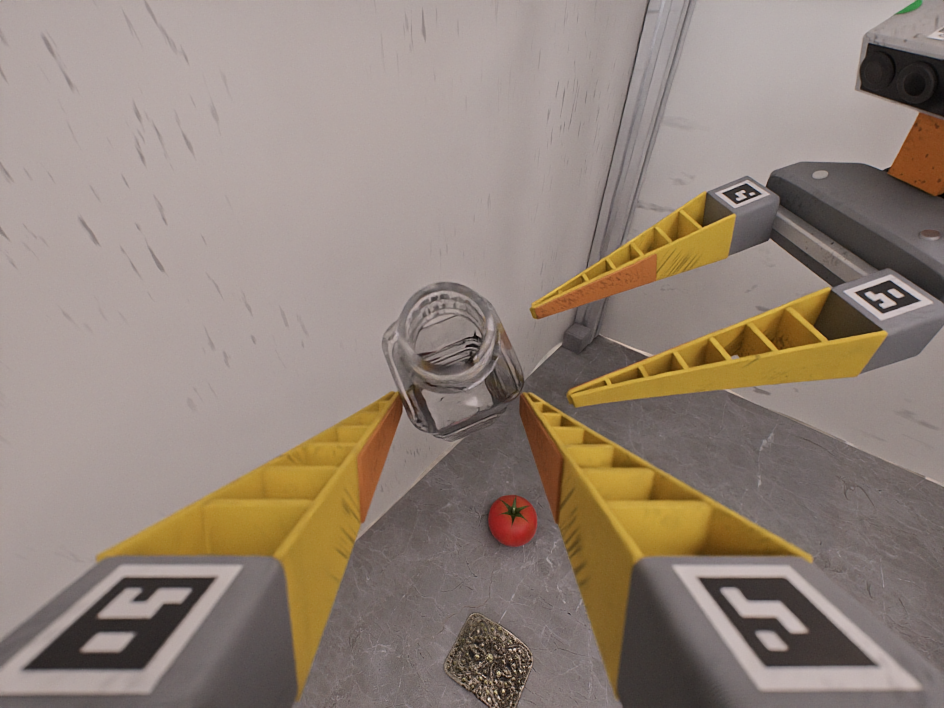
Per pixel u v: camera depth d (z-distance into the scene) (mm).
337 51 217
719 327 615
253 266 235
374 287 316
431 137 296
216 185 202
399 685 370
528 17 316
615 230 599
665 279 632
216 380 251
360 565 450
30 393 184
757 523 488
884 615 415
